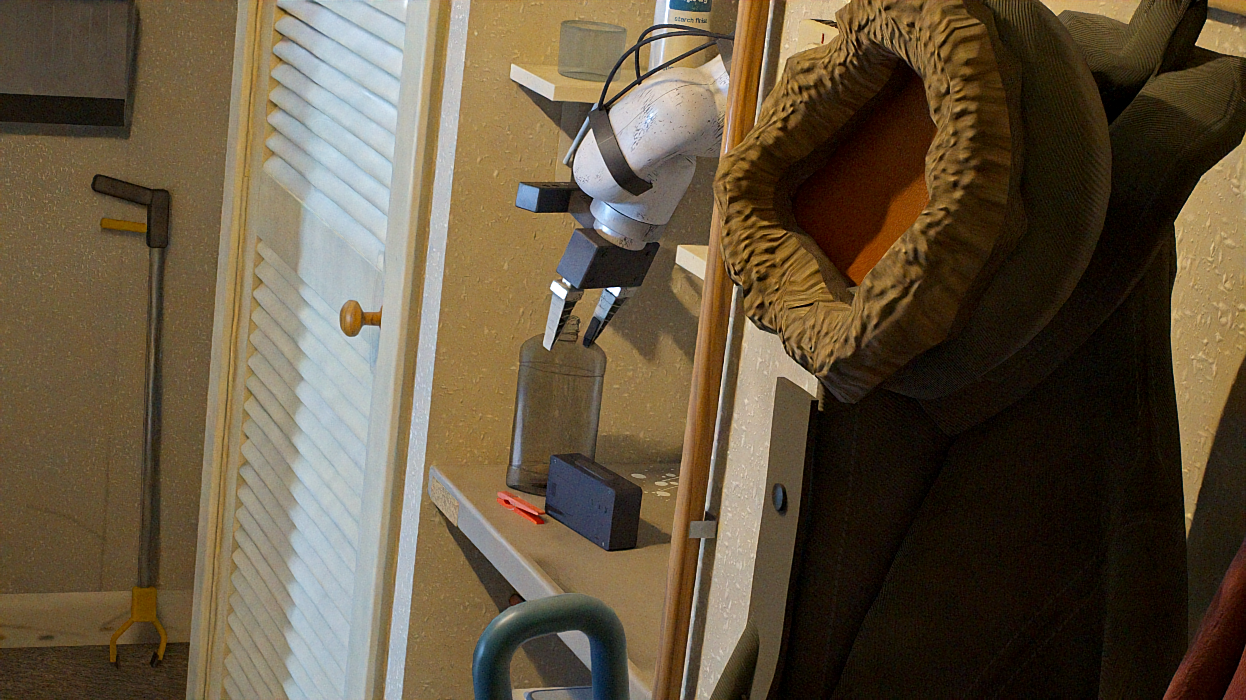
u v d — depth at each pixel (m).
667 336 2.676
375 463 2.685
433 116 2.582
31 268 4.138
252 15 3.245
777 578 1.231
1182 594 1.213
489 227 2.564
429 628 2.666
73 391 4.223
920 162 1.236
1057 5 1.484
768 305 1.237
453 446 2.617
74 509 4.282
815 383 1.775
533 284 2.600
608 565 2.359
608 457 2.690
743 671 1.250
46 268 4.147
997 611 1.249
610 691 1.760
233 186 3.303
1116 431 1.212
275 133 3.221
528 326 2.611
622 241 2.440
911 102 1.239
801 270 1.224
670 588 1.936
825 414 1.216
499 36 2.510
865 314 1.111
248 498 3.309
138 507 4.325
